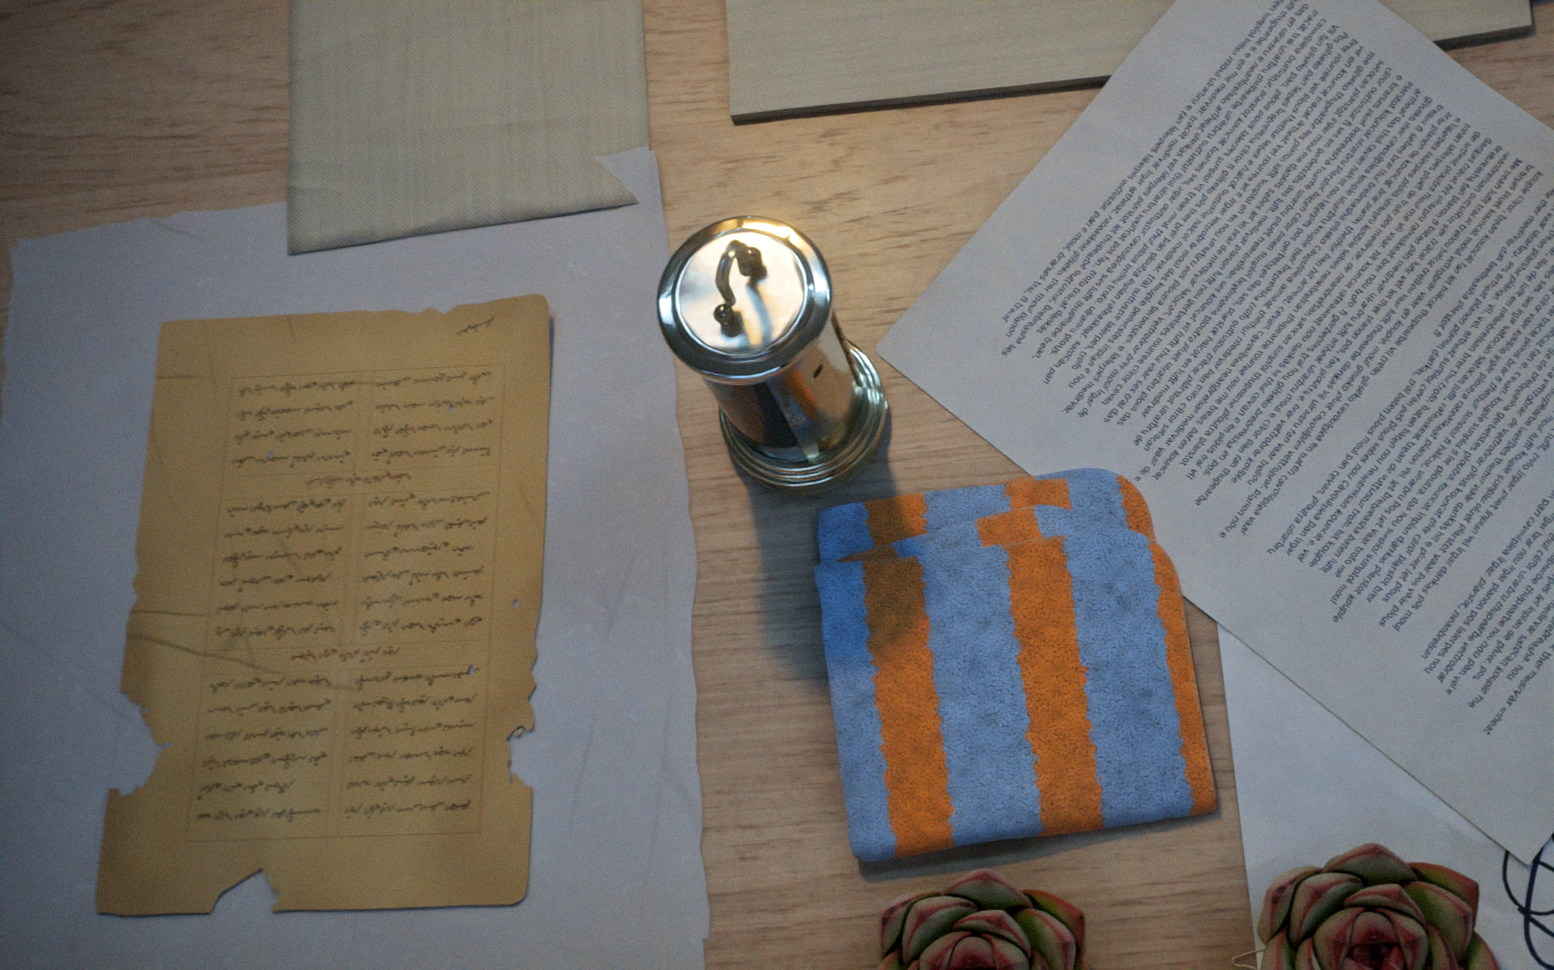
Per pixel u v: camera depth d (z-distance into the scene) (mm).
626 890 515
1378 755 506
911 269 562
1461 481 526
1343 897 474
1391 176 556
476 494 552
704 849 517
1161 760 504
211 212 590
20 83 611
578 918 514
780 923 509
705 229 463
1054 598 520
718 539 543
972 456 543
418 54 599
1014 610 520
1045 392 546
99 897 526
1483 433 529
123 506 562
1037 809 499
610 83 589
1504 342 536
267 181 592
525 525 548
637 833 519
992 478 540
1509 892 493
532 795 525
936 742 511
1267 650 517
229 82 604
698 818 519
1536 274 542
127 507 562
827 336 473
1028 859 508
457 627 541
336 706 537
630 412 556
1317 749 508
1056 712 510
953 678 516
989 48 576
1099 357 548
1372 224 551
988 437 544
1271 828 503
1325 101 564
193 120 601
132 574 556
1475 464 527
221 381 571
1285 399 538
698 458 551
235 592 550
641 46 593
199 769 535
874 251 565
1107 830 508
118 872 528
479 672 536
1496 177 553
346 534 552
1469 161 555
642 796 522
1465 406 532
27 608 556
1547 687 507
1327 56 565
